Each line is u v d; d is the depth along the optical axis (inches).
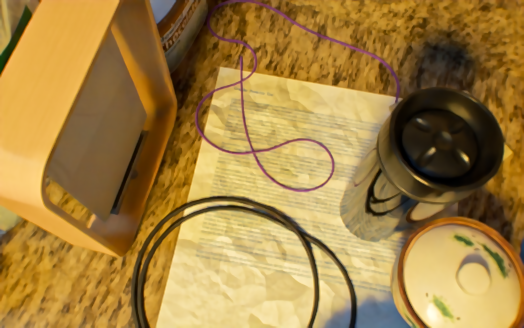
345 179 20.53
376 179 14.10
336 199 20.18
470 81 22.60
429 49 23.23
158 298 18.49
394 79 22.53
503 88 22.50
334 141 21.19
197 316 18.25
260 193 20.19
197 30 22.81
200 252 19.18
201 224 19.61
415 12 21.39
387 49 23.16
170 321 18.16
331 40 23.19
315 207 20.02
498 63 22.30
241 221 19.71
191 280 18.76
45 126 10.90
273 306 18.47
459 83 22.54
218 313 18.32
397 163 12.43
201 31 23.25
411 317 15.64
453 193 12.15
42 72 11.44
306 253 19.06
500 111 22.03
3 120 10.93
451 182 12.58
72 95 11.22
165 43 19.76
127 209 19.55
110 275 18.77
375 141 13.98
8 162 10.64
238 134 21.20
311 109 21.77
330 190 20.32
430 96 13.26
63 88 11.29
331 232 19.63
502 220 20.06
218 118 21.47
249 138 21.04
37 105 11.10
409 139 12.99
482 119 13.03
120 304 18.37
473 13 20.20
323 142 21.16
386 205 14.60
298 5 23.93
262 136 21.19
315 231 19.63
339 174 20.61
